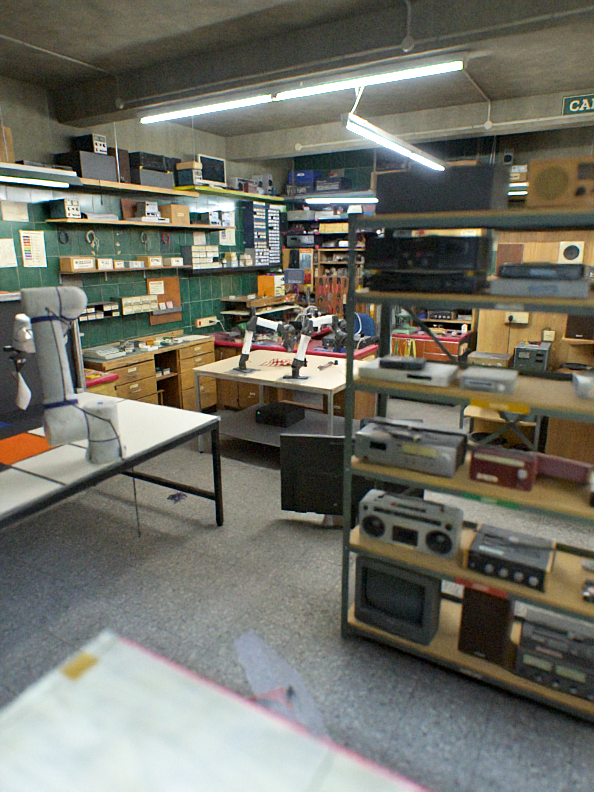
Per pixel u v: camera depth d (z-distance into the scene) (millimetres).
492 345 4320
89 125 4331
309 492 3433
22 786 860
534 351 3834
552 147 5772
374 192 6287
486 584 2028
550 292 1703
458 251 1844
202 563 3053
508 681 2080
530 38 2585
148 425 3124
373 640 2441
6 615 2622
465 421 5505
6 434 2988
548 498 1884
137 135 4967
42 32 3070
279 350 5328
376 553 2252
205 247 5782
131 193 4966
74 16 2866
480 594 2126
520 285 1746
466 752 1888
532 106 4467
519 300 1723
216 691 1048
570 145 5683
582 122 4345
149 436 2940
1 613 2637
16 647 2409
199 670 2273
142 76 3725
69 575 2946
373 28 2868
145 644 2426
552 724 1995
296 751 920
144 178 4704
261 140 5836
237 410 5911
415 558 2186
